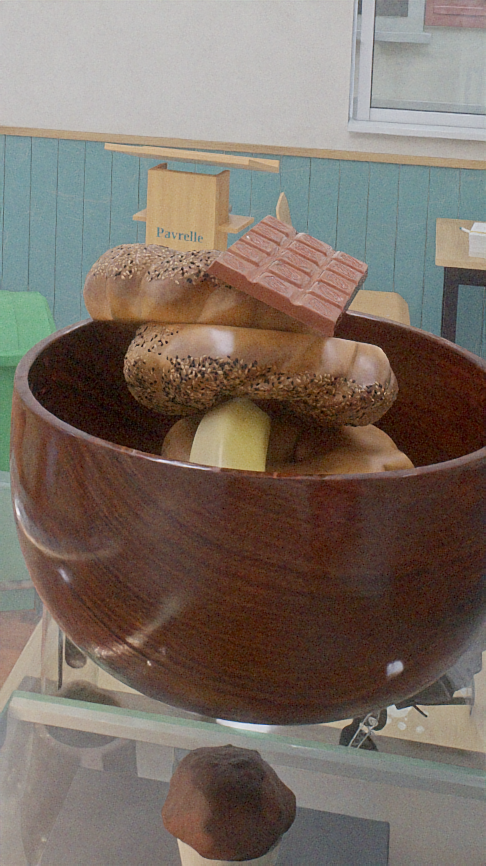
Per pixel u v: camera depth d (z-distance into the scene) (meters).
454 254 4.774
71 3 5.703
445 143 5.399
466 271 4.742
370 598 0.612
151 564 0.621
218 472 0.607
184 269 0.725
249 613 0.609
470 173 5.375
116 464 0.629
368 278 5.507
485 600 0.657
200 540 0.610
